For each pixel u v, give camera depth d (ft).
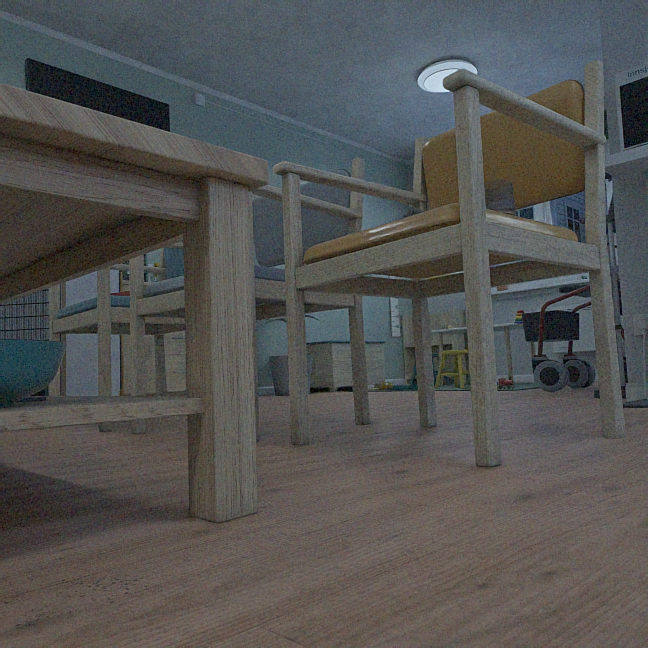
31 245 3.288
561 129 3.949
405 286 5.302
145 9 11.701
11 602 1.465
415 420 6.093
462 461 3.339
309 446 4.297
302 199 5.351
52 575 1.656
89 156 1.998
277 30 12.580
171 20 12.088
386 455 3.690
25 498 2.789
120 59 13.336
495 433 3.140
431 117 17.243
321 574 1.568
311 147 17.502
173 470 3.441
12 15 11.706
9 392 2.041
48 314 8.421
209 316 2.222
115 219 2.826
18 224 2.848
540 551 1.689
